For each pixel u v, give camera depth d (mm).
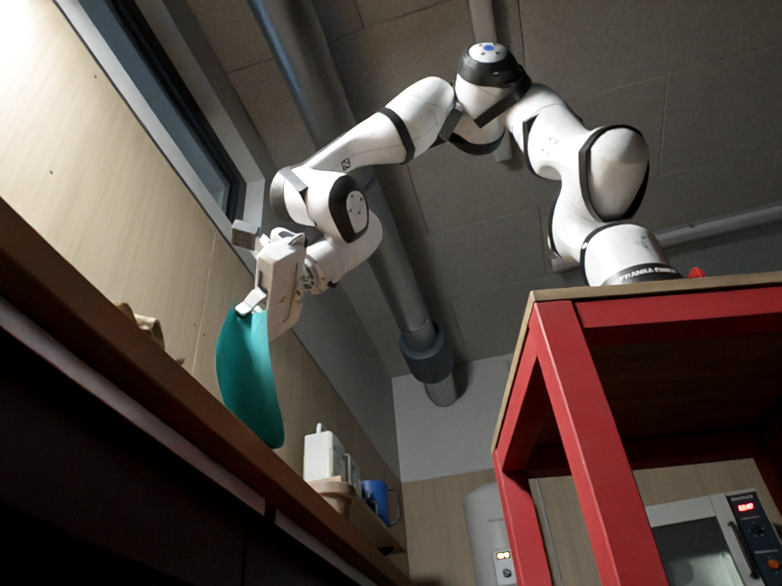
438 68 2422
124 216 1454
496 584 2961
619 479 468
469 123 1126
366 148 1079
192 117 2220
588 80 2507
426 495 3736
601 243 843
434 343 3507
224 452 689
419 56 2377
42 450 482
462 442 3877
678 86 2551
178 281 1634
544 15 2274
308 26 1965
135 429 606
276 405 804
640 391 746
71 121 1332
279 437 805
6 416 454
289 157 2722
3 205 423
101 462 547
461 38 2329
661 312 572
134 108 1622
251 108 2514
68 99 1338
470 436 3886
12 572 566
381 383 3941
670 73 2502
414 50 2355
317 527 919
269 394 814
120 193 1460
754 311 567
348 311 3493
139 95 1665
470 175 2871
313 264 943
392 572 1226
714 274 3600
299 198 965
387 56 2368
